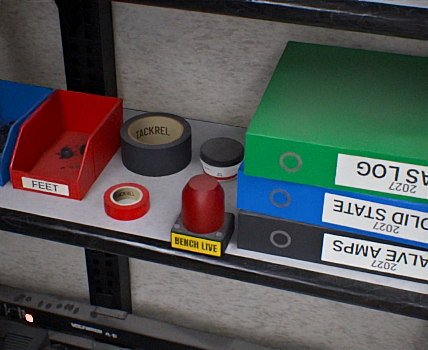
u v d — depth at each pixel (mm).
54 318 1564
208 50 1245
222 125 1232
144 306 1623
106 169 1125
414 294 910
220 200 938
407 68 1016
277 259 960
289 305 1496
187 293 1563
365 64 1025
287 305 1498
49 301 1584
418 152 845
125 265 1533
